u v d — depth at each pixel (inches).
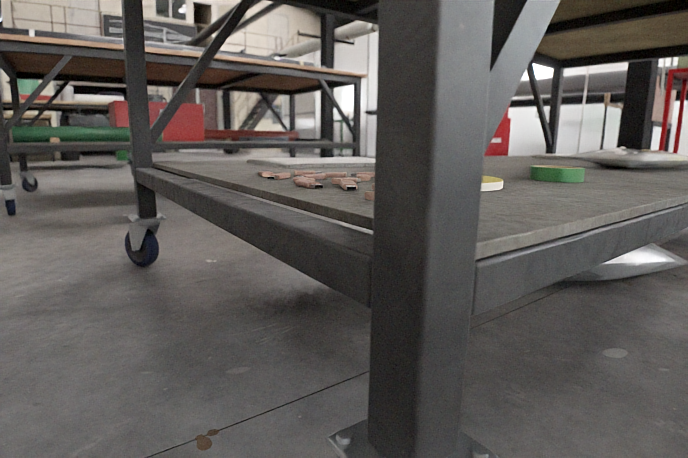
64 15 388.55
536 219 13.53
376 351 10.78
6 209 79.44
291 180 25.85
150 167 44.73
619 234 15.73
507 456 19.10
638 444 19.55
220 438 20.20
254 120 493.87
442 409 10.40
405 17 8.54
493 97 9.93
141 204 44.87
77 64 100.70
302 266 13.79
